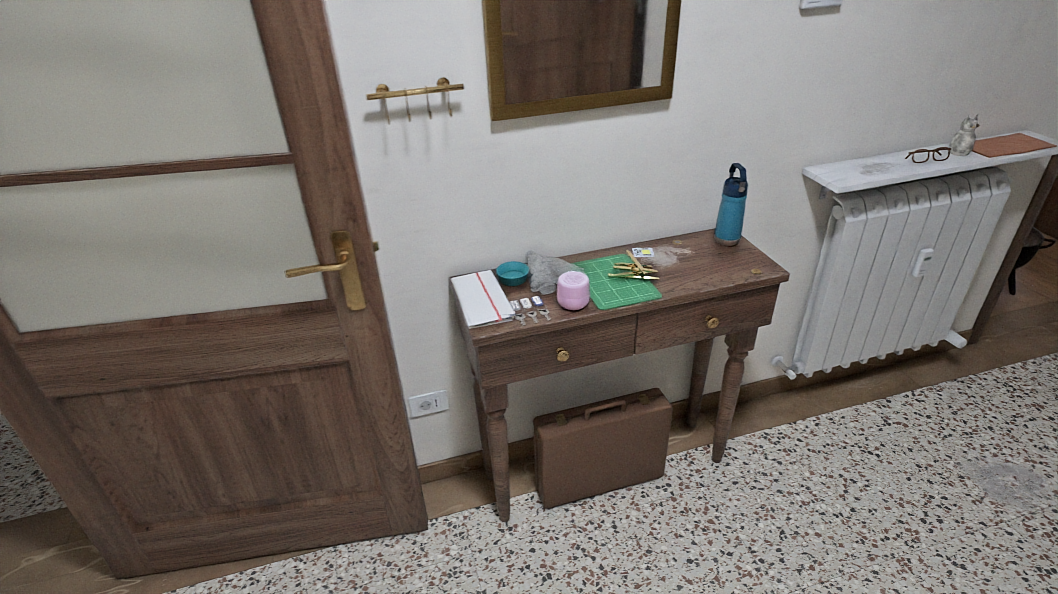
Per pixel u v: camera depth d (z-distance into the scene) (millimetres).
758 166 1830
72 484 1625
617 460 1974
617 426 1885
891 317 2220
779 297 2155
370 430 1684
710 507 1999
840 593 1750
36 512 2074
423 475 2091
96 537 1743
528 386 2030
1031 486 2032
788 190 1912
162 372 1480
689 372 2226
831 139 1857
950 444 2187
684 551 1872
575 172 1663
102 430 1550
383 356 1554
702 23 1547
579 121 1589
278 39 1128
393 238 1610
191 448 1626
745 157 1800
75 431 1544
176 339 1436
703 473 2113
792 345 2314
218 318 1425
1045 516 1938
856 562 1827
